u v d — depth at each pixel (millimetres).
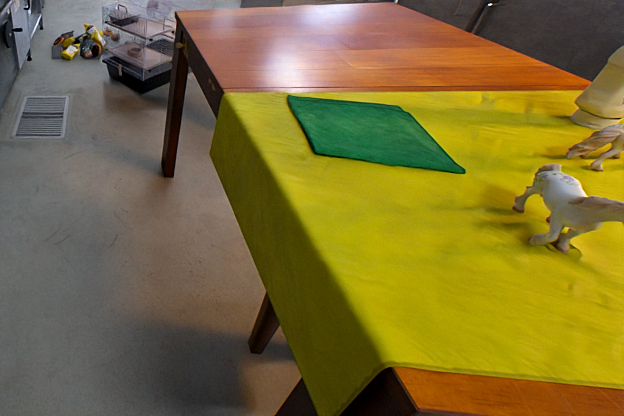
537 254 401
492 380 310
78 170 1622
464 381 311
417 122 608
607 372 308
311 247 439
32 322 1067
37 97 2223
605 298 357
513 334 337
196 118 1894
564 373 309
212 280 1133
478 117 612
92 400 894
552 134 562
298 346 468
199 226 1311
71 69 2523
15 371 961
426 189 490
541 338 333
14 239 1327
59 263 1227
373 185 504
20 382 939
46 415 876
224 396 880
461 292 373
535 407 293
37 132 1909
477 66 759
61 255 1253
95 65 2547
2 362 982
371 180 512
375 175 520
